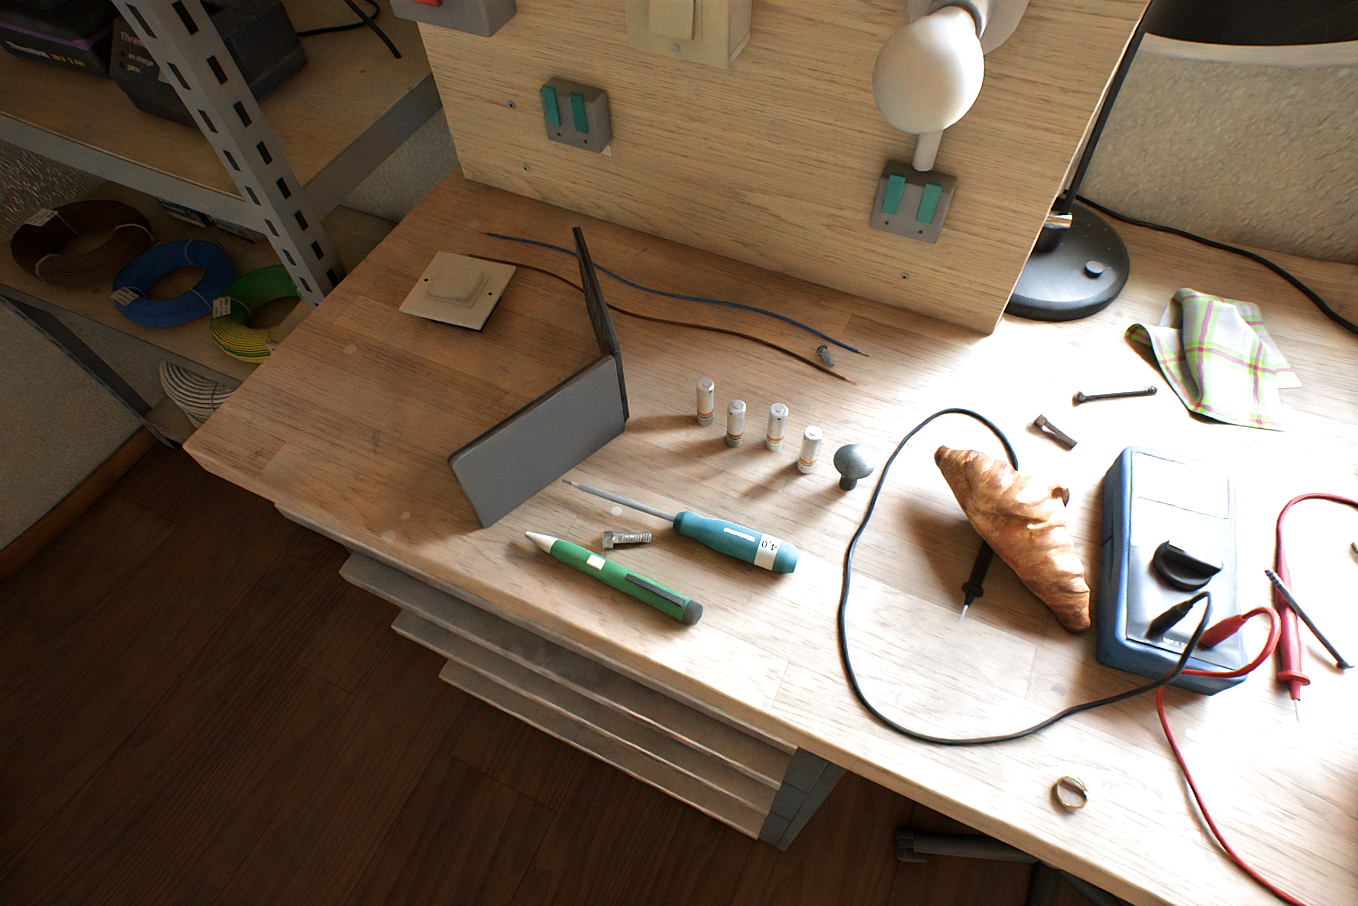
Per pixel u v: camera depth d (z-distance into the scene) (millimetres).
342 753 1359
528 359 697
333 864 1262
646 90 650
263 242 1331
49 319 1436
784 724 514
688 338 705
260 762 1355
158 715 1406
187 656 1467
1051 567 524
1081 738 501
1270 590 554
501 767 1338
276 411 672
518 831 1281
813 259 715
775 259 735
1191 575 511
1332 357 669
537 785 1320
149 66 762
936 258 655
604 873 1243
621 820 1286
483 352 703
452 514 609
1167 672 480
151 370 1688
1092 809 478
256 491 662
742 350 695
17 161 1361
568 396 560
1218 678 483
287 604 1520
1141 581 517
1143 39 641
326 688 1424
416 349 707
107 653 1476
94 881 1270
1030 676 525
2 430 1473
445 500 617
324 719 1393
